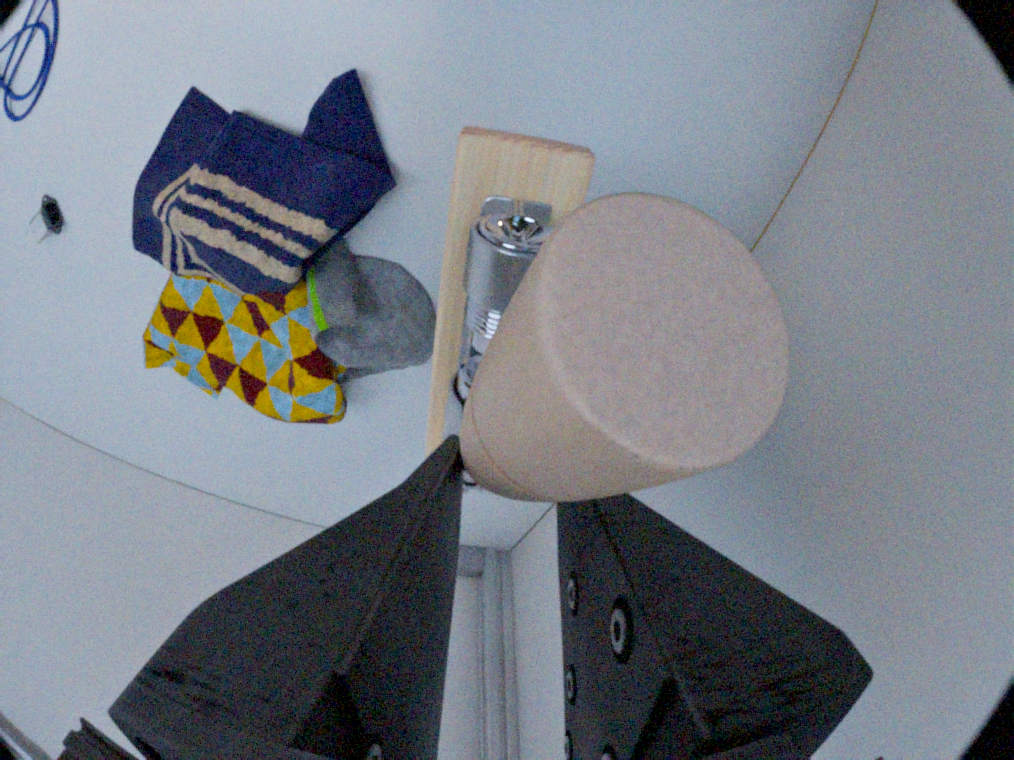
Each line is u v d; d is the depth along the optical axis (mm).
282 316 308
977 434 109
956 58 69
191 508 524
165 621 396
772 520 243
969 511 103
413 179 285
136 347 371
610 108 250
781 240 285
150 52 182
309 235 246
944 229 135
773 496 248
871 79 171
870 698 114
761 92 226
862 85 183
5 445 383
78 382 401
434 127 260
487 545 630
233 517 547
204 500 542
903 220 168
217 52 200
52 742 142
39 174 215
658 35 210
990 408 101
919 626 108
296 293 302
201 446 478
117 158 236
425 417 444
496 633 537
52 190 232
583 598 64
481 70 234
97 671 286
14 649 201
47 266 286
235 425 451
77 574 359
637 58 223
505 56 227
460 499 96
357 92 229
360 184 250
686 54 217
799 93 219
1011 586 54
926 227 150
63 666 253
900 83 142
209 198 237
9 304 304
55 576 332
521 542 616
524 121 259
